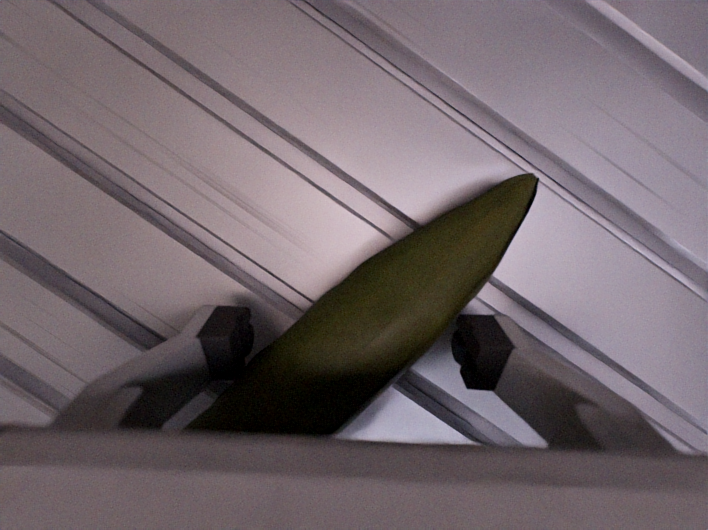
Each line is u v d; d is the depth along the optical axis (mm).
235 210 106
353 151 102
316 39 98
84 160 118
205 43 100
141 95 103
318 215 105
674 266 114
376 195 104
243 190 105
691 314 104
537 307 106
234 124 114
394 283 78
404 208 104
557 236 103
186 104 103
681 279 114
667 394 107
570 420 60
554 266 104
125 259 110
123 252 110
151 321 112
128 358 114
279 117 102
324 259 107
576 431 59
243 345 92
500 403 110
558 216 102
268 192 105
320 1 102
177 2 99
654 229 102
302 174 105
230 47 100
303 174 115
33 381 124
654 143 98
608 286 104
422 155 101
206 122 103
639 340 106
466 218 81
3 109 115
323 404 76
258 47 99
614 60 95
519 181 86
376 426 114
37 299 113
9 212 110
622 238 113
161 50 105
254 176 104
